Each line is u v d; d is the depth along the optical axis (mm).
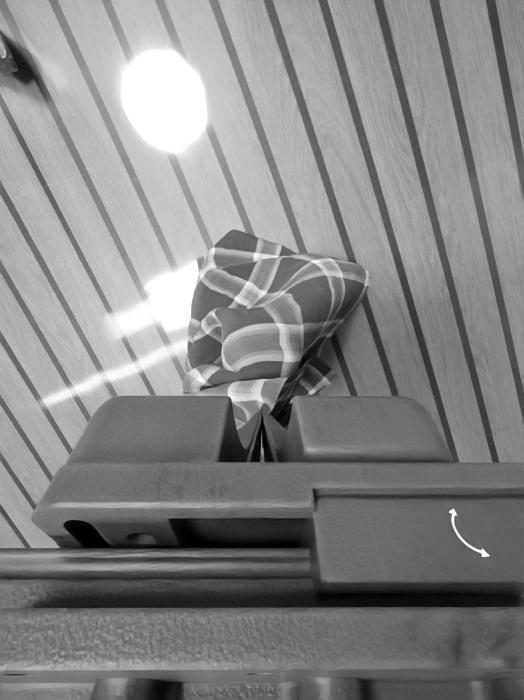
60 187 239
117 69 219
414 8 206
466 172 229
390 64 214
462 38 210
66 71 220
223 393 155
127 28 213
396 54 213
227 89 220
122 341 269
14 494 311
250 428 112
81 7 211
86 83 222
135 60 218
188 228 244
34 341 271
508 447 284
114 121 227
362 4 207
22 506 314
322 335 242
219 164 232
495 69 213
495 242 241
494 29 208
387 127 224
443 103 219
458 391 272
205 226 244
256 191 236
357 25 209
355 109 221
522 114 220
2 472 305
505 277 247
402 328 259
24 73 221
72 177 237
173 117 226
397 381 271
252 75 218
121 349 270
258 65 216
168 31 213
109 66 219
